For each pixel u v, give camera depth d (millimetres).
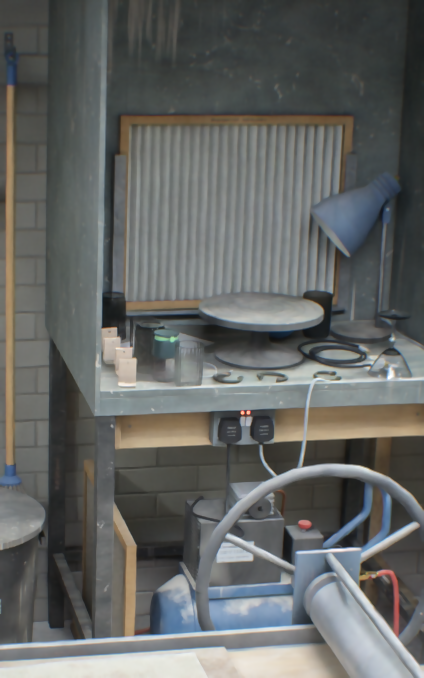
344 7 4121
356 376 3947
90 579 4516
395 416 4004
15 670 2581
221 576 4079
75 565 4690
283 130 4182
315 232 4295
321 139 4209
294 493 4752
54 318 4265
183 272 4255
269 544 4076
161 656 2639
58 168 4094
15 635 4118
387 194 4138
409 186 4228
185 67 4094
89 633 4144
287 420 3949
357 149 4258
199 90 4121
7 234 4254
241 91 4144
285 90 4166
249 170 4209
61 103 4007
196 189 4189
